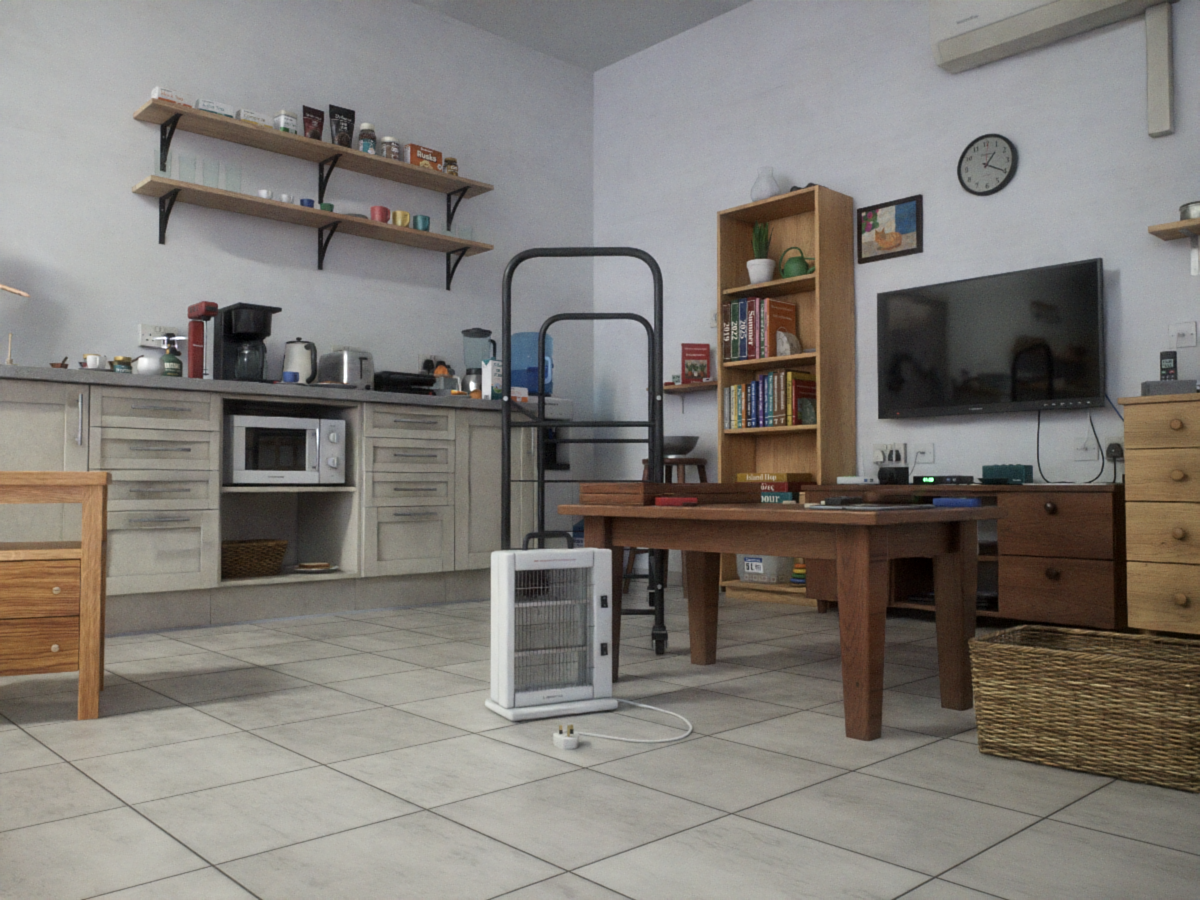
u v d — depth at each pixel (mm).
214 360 3999
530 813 1565
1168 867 1344
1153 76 3455
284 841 1442
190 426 3516
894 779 1746
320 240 4489
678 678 2660
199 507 3530
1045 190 3775
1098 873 1323
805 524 2147
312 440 3872
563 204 5505
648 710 2282
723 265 4608
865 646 2005
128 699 2399
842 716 2222
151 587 3410
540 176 5397
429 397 4156
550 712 2192
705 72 5060
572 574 2310
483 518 4388
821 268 4202
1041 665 1822
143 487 3409
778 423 4352
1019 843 1434
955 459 4015
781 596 4348
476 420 4368
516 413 4522
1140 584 3092
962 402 3888
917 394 4031
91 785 1711
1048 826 1506
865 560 2005
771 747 1960
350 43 4626
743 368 4659
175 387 3445
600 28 5141
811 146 4570
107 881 1297
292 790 1683
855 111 4401
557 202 5476
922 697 2421
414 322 4823
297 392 3753
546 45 5339
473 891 1265
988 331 3818
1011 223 3869
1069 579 3255
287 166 4395
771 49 4754
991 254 3925
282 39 4395
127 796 1651
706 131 5045
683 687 2541
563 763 1847
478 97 5125
